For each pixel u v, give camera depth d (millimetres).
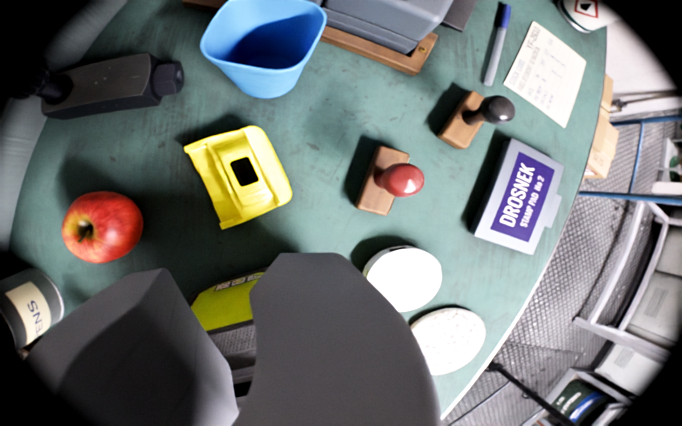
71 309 256
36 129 220
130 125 249
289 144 275
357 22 237
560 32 306
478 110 246
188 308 99
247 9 179
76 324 56
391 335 51
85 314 61
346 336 51
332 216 288
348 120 280
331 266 80
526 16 296
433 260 288
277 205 255
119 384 54
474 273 317
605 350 1563
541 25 301
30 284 214
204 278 276
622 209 1480
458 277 315
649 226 1554
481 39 291
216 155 247
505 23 283
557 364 1538
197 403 80
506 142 299
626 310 1576
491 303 326
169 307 84
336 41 258
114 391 51
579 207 1412
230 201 265
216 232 274
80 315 61
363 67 276
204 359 95
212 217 272
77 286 255
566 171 324
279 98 269
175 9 238
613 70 780
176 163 261
